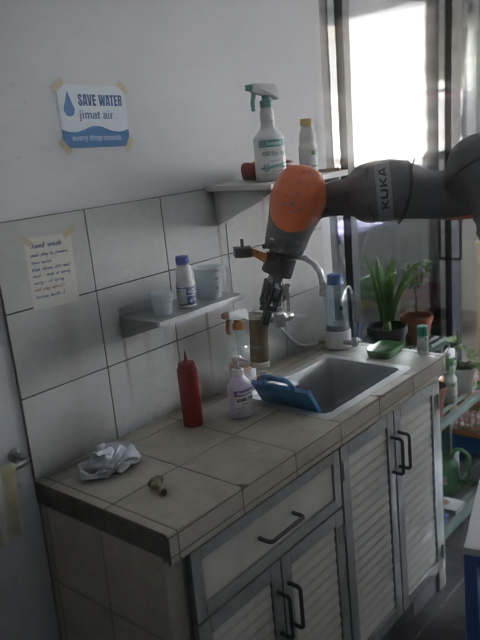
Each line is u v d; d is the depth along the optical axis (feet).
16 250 5.210
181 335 6.589
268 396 6.606
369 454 6.596
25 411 5.404
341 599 6.403
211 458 5.620
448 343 9.287
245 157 7.065
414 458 7.323
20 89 5.149
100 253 5.784
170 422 6.410
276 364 7.722
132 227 6.013
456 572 8.540
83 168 5.612
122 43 5.791
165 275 6.358
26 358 5.361
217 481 5.241
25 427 5.427
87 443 5.882
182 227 6.460
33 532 5.609
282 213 5.271
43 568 5.719
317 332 8.315
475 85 16.855
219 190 6.537
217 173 6.780
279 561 5.607
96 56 5.612
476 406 9.504
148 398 6.351
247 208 6.534
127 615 5.147
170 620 4.817
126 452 5.587
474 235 17.815
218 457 5.625
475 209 4.877
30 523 5.579
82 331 5.725
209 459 5.606
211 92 6.613
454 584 8.333
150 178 6.146
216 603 5.061
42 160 5.331
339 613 6.444
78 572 5.453
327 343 8.051
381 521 6.891
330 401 7.881
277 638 5.687
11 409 5.341
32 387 5.427
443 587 8.295
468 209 5.189
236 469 5.397
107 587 5.235
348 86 8.386
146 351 6.275
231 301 6.334
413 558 7.512
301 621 5.719
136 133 5.983
